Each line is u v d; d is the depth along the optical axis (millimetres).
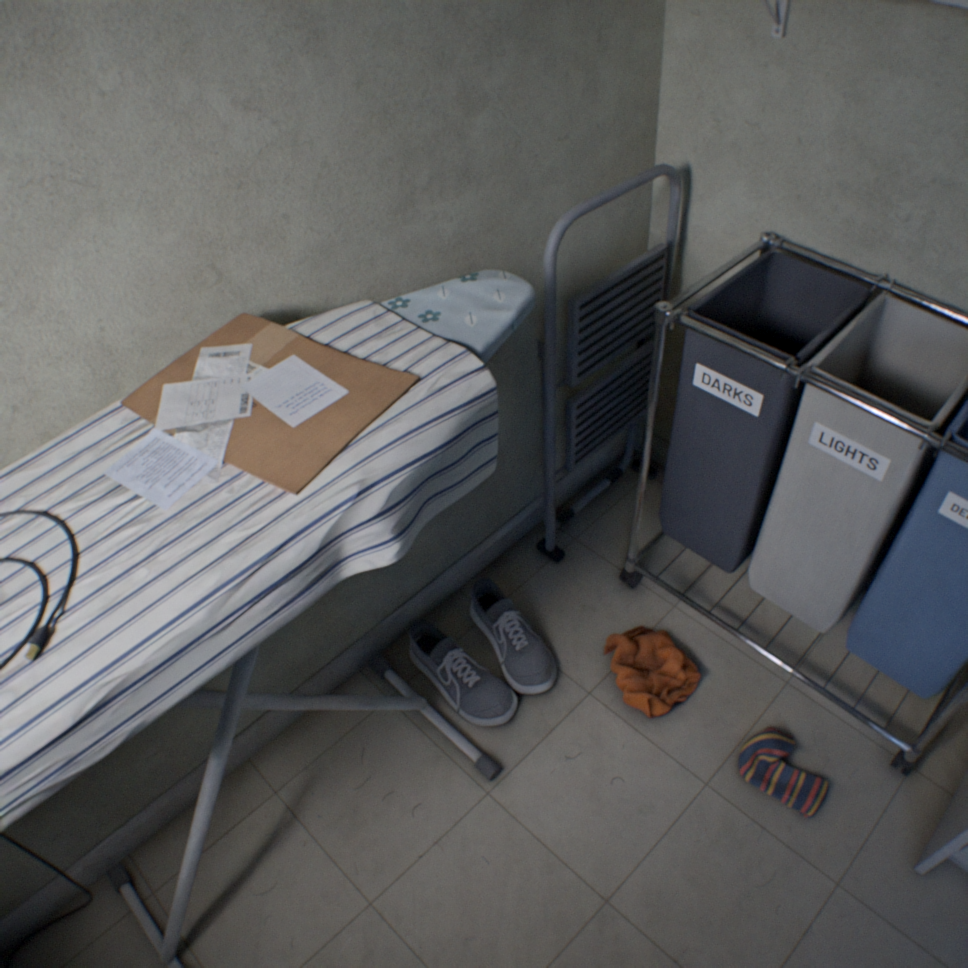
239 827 1375
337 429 781
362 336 911
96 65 677
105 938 1227
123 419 826
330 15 828
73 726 579
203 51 747
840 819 1310
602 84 1237
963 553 1035
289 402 823
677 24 1249
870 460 1070
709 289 1562
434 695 1560
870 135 1121
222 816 1391
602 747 1455
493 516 1723
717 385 1220
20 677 593
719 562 1493
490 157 1144
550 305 1284
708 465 1352
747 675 1542
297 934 1232
